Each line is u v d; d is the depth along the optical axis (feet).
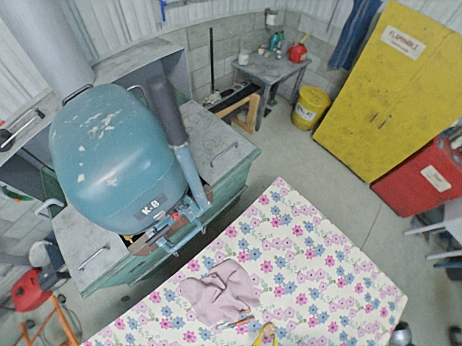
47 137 2.465
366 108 4.014
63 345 2.610
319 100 5.710
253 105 5.593
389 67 2.851
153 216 1.378
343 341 1.787
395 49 2.489
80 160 0.925
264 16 4.577
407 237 4.492
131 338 1.932
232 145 2.616
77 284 1.743
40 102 1.965
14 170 1.873
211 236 4.979
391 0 1.902
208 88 5.514
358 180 5.755
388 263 4.158
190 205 1.730
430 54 1.949
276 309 2.186
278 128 6.975
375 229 4.792
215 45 4.366
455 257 3.413
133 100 1.237
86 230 2.123
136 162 1.024
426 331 2.733
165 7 2.740
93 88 1.313
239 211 5.339
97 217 1.005
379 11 2.845
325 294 2.229
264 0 4.036
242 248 2.687
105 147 0.974
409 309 3.250
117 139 1.003
